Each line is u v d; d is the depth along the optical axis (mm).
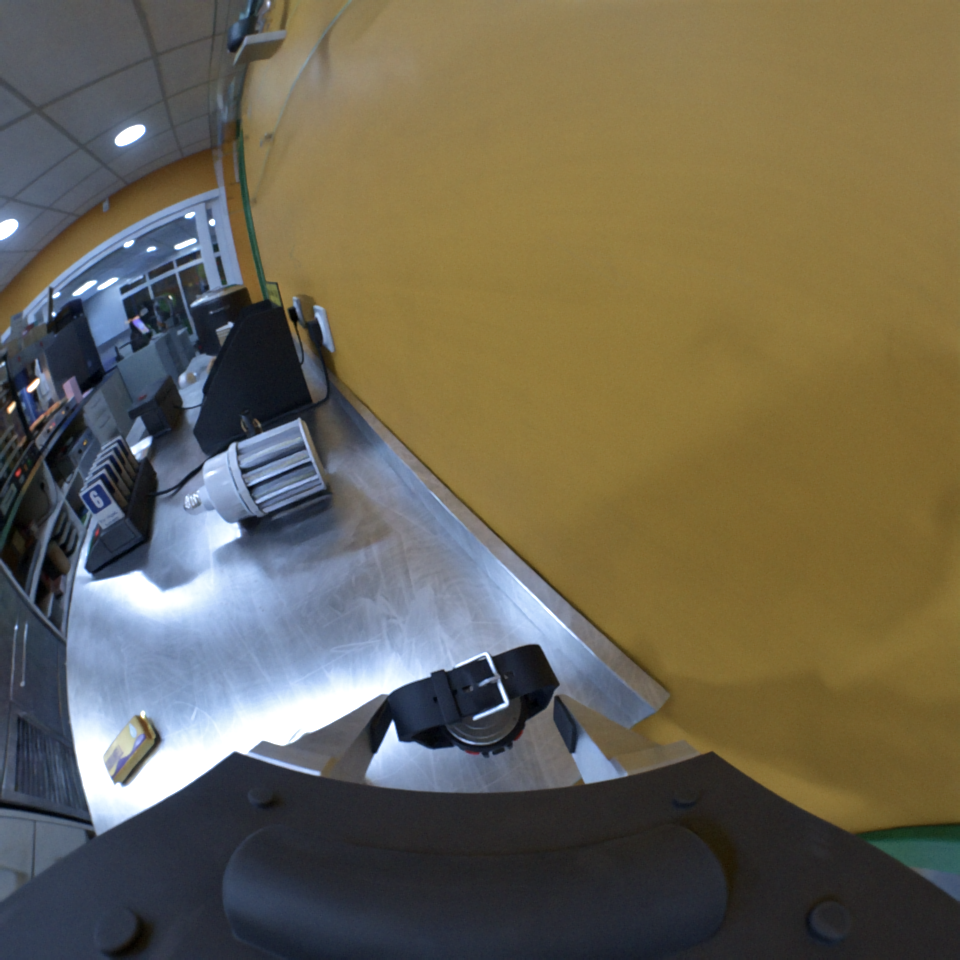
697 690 162
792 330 71
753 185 57
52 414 1015
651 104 63
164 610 272
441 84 117
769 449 93
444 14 72
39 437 755
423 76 120
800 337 70
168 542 355
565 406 171
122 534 324
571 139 94
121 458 384
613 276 116
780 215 56
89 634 215
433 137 147
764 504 100
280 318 532
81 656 184
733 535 116
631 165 84
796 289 65
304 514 395
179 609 277
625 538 173
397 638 269
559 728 123
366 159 215
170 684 206
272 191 619
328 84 196
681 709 180
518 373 191
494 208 145
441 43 93
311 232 433
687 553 140
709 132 56
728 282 82
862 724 56
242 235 2216
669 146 70
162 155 1078
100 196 872
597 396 151
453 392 267
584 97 77
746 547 112
